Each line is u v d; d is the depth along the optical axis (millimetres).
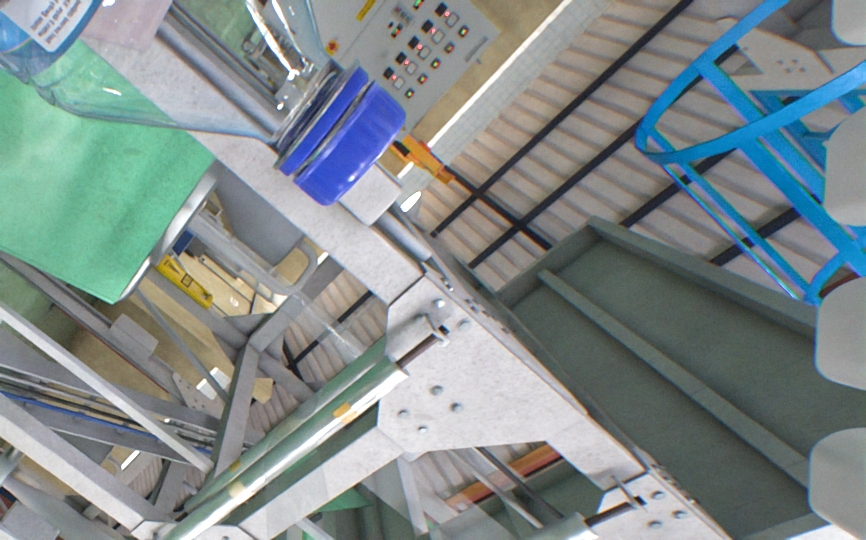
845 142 57
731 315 1502
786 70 2060
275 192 942
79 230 1505
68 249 1548
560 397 987
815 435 1159
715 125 5072
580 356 1888
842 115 4327
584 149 6056
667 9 5772
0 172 1360
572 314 2062
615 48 6106
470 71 6899
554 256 2282
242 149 920
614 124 5855
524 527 1568
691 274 1619
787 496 1133
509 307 2241
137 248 1567
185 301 2873
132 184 1417
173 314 6073
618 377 1694
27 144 1314
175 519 1655
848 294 61
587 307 1931
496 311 2064
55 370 1988
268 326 2814
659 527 1066
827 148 60
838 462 64
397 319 996
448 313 963
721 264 4675
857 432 65
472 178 7261
